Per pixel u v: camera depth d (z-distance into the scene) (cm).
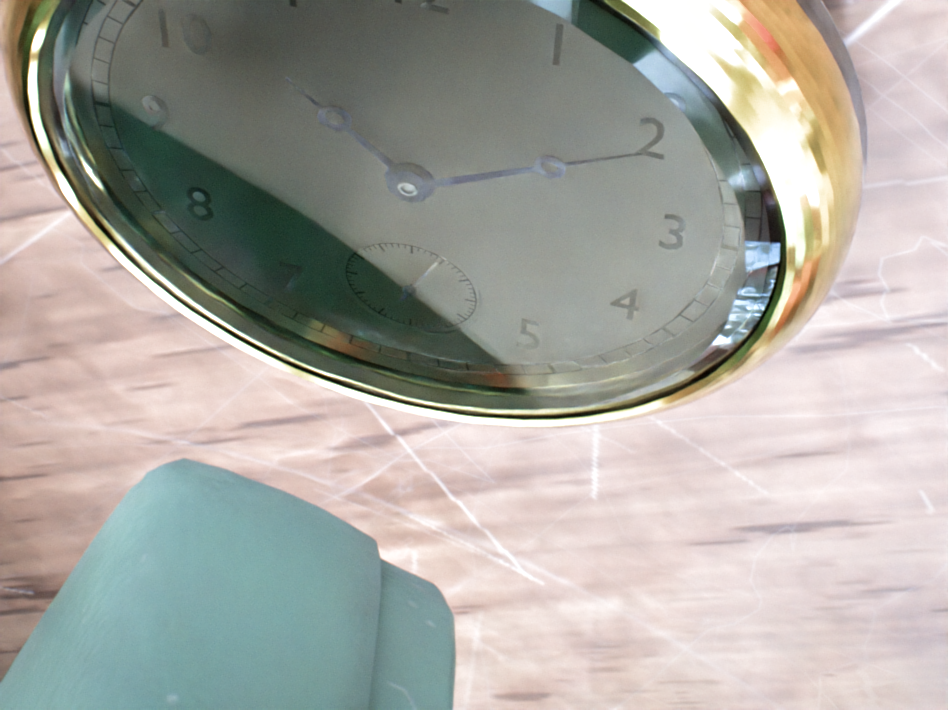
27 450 16.5
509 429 14.7
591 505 15.2
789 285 11.2
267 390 15.1
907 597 15.1
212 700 5.8
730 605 15.8
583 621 16.5
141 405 15.6
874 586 15.1
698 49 10.0
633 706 17.4
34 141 11.8
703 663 16.6
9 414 16.2
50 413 16.0
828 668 16.1
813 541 14.9
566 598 16.3
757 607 15.7
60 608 6.6
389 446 15.3
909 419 13.5
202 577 6.2
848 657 15.9
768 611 15.7
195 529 6.4
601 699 17.4
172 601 6.1
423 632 6.6
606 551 15.7
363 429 15.2
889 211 12.1
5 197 14.0
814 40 10.4
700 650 16.4
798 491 14.5
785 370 13.5
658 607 16.1
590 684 17.3
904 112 11.4
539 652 17.1
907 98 11.4
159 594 6.1
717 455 14.4
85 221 12.3
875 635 15.6
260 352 13.0
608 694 17.3
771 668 16.4
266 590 6.2
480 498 15.5
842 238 11.1
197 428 15.7
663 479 14.7
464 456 15.1
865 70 11.3
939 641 15.5
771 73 10.2
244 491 6.6
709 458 14.4
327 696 6.0
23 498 17.1
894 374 13.2
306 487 16.0
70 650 6.2
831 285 11.5
